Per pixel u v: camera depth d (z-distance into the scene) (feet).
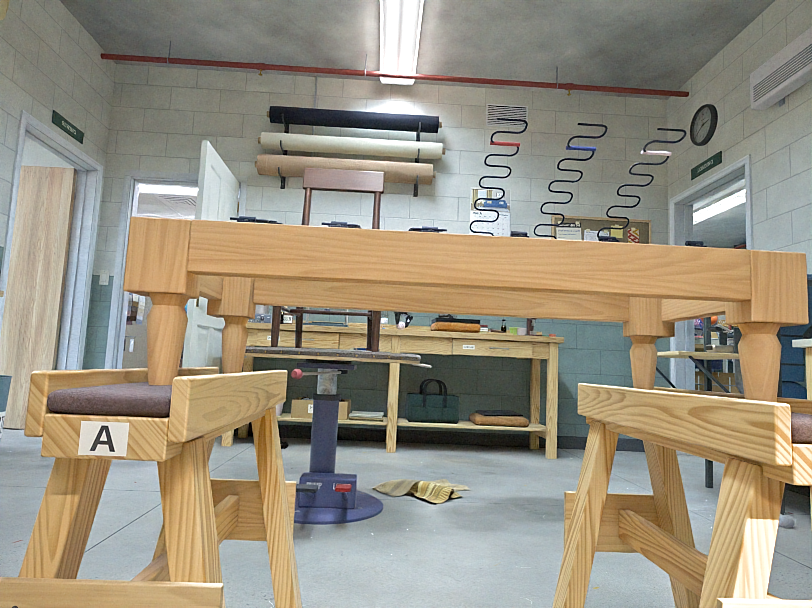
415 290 3.589
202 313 12.091
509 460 12.120
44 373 1.911
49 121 12.134
